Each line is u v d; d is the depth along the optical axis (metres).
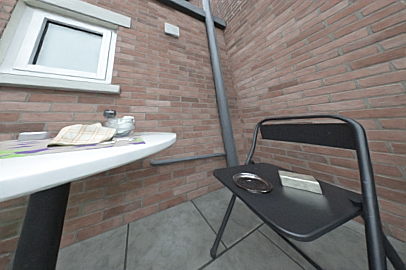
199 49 1.344
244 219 0.656
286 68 0.934
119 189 0.681
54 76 0.663
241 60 1.349
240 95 1.342
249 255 0.478
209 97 1.204
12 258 0.474
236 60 1.419
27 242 0.230
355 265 0.431
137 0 1.138
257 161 1.118
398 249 0.477
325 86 0.735
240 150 1.196
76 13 0.859
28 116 0.600
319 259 0.454
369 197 0.275
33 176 0.081
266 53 1.088
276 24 1.017
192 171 0.908
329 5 0.734
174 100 1.010
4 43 0.661
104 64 0.879
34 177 0.081
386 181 0.542
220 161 1.049
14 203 0.510
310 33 0.810
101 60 0.877
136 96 0.875
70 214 0.574
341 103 0.673
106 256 0.496
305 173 0.800
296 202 0.311
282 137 0.588
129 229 0.623
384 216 0.543
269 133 0.649
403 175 0.510
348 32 0.661
